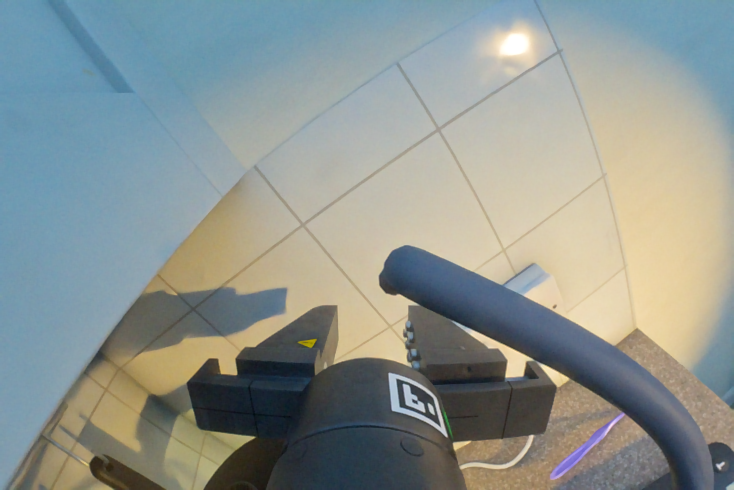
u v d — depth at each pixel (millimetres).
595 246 369
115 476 216
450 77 271
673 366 371
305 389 117
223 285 322
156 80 166
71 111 86
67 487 212
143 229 94
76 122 86
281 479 71
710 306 494
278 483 70
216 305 330
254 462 224
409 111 280
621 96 302
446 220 327
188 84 250
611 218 356
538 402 119
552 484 369
